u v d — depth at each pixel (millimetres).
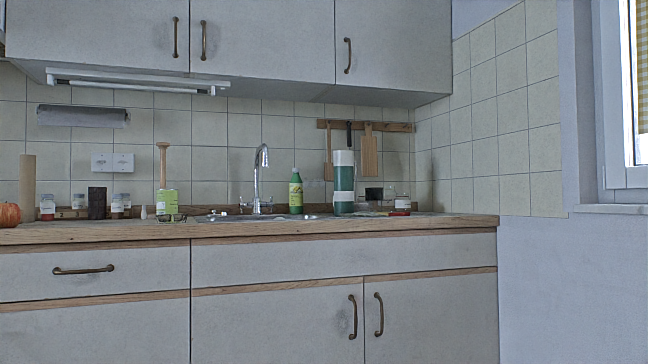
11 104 1612
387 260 1456
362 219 1412
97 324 1164
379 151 2106
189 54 1562
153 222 1344
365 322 1421
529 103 1460
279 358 1322
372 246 1440
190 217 1700
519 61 1504
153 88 1547
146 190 1753
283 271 1337
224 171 1858
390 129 2105
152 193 1760
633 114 1208
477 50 1718
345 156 1685
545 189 1395
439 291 1518
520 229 1499
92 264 1166
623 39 1213
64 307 1139
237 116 1886
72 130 1674
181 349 1231
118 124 1647
